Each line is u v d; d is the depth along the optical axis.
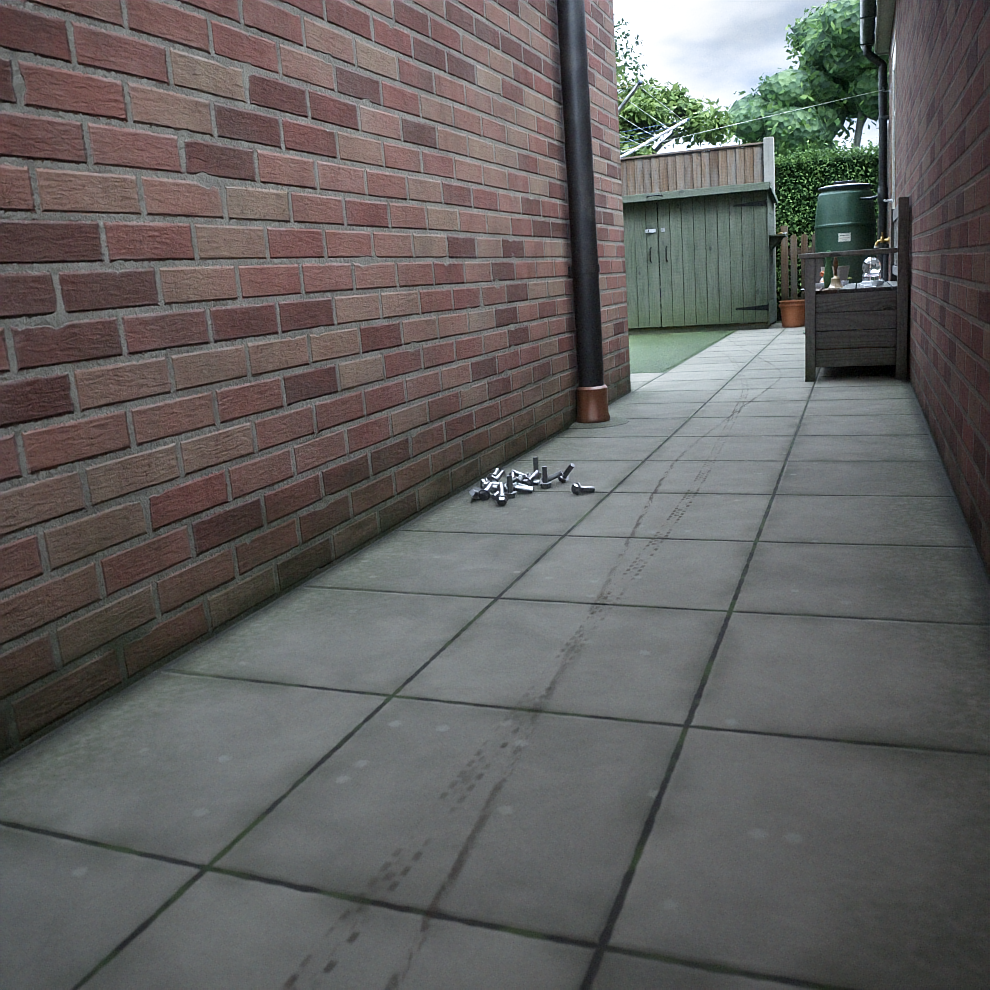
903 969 0.784
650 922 0.873
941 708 1.239
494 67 2.987
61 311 1.379
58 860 1.041
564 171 3.706
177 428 1.626
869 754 1.139
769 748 1.175
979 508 1.858
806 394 4.275
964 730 1.176
